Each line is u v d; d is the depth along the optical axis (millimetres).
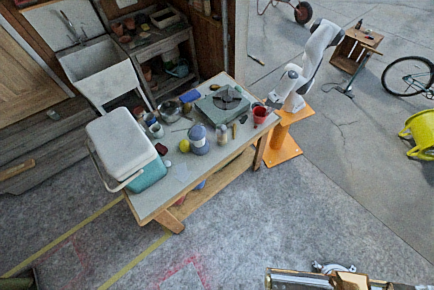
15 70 1933
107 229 1899
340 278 1262
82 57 2093
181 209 1778
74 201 2062
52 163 2113
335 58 3120
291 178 2100
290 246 1757
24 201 2087
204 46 2378
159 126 1412
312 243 1762
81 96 2394
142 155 985
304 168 2154
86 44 2096
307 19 3568
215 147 1355
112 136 1046
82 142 2245
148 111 2698
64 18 1861
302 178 2094
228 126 1447
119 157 975
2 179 2013
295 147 2286
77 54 2051
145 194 1197
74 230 1907
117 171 943
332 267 1605
